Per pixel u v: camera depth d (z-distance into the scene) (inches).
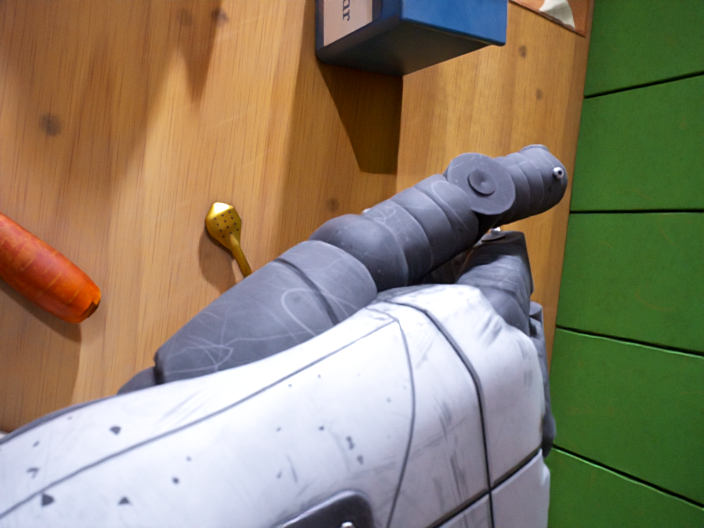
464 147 18.10
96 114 12.25
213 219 13.50
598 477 19.06
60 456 2.68
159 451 2.75
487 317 3.82
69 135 12.00
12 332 11.67
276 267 3.93
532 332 5.47
